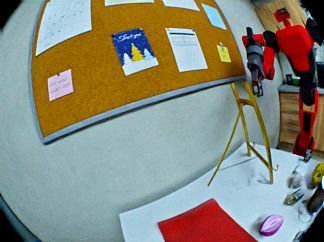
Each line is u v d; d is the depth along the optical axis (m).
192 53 0.449
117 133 0.393
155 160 0.453
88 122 0.339
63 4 0.201
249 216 0.212
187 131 0.490
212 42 0.488
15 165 0.201
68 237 0.298
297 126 0.797
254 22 0.745
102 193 0.386
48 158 0.296
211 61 0.492
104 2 0.285
